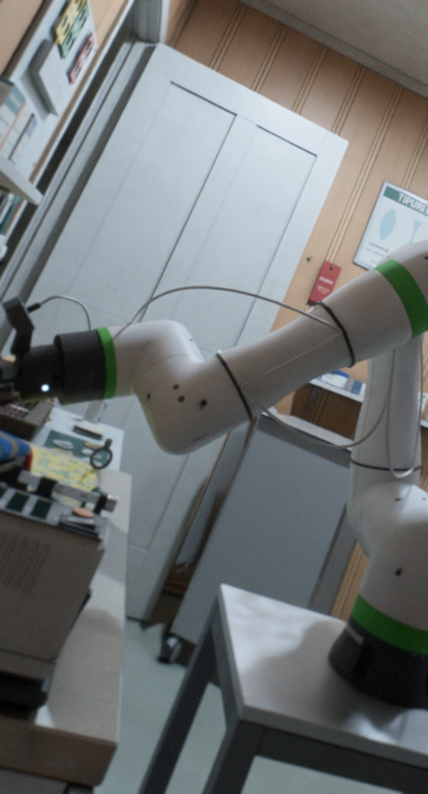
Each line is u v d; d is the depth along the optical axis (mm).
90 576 485
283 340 974
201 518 2582
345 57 3476
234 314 2820
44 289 2533
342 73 3462
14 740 448
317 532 2400
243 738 774
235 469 2747
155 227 2718
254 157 2898
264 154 2916
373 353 1014
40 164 1744
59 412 1570
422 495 1078
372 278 1026
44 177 8781
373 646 954
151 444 2659
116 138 2668
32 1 1171
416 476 1191
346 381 3161
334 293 1030
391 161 3492
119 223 2665
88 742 461
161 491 2662
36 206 8715
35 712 466
